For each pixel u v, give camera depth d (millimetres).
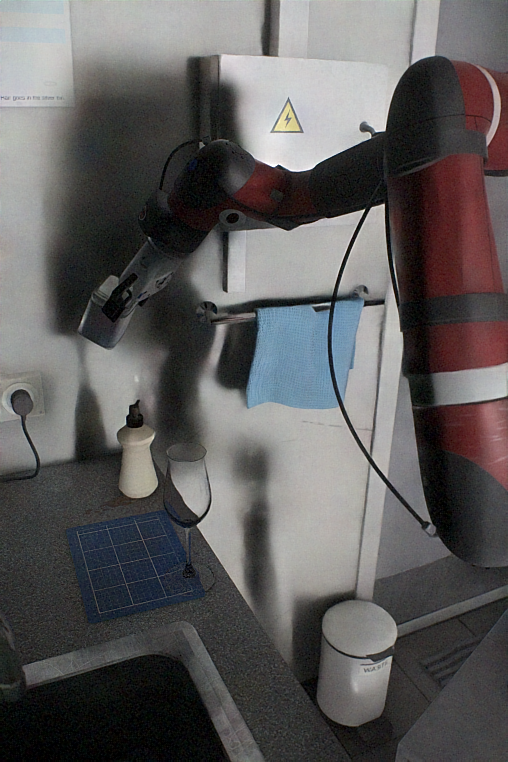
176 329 1373
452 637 2153
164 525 1166
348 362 1487
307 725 801
